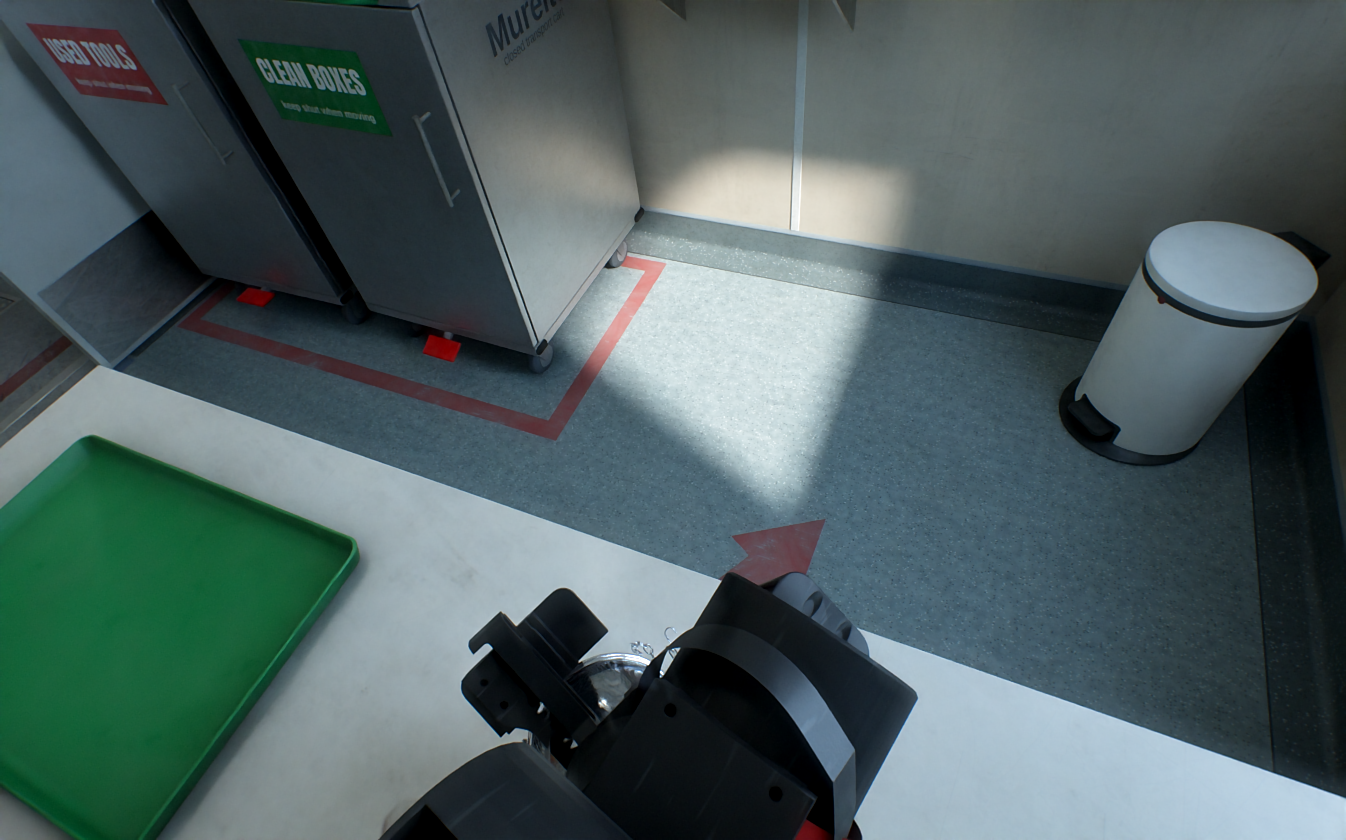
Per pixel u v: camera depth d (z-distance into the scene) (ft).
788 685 0.538
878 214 5.985
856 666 0.567
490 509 1.787
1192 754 1.281
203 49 4.733
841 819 0.544
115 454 2.021
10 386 6.876
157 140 5.506
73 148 6.079
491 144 4.490
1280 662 4.065
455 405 6.050
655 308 6.544
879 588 4.608
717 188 6.456
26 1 4.841
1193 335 4.158
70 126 6.020
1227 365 4.228
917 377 5.682
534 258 5.268
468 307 5.563
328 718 1.498
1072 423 5.204
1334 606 4.081
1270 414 5.104
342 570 1.651
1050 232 5.492
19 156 5.752
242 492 1.913
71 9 4.729
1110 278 5.577
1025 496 4.909
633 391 5.927
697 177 6.453
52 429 2.153
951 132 5.220
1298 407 5.035
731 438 5.505
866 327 6.092
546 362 6.105
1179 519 4.678
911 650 1.452
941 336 5.931
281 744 1.475
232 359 6.759
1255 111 4.371
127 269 6.713
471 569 1.685
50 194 6.009
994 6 4.510
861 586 4.630
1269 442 4.963
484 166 4.483
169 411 2.144
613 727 0.870
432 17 3.784
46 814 1.376
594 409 5.849
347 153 4.755
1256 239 4.239
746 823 0.513
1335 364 4.732
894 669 1.432
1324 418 4.668
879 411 5.510
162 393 2.199
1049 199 5.301
